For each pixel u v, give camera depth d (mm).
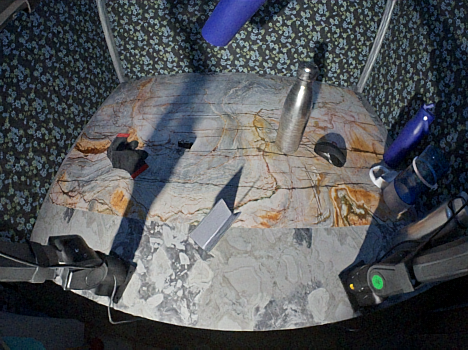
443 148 361
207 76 803
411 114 496
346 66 741
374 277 239
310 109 408
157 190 457
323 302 318
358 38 607
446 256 124
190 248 382
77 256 211
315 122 633
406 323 787
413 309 840
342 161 504
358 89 808
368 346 753
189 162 510
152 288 325
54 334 445
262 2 248
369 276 252
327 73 792
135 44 671
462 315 408
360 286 287
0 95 187
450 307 578
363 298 289
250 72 829
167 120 613
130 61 742
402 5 359
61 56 384
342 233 406
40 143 386
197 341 837
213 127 593
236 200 450
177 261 364
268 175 494
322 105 703
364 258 368
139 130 585
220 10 272
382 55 595
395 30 461
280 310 313
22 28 169
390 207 436
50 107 404
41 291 792
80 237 250
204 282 343
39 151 385
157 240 386
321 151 520
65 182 454
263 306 318
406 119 527
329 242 395
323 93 764
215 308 314
